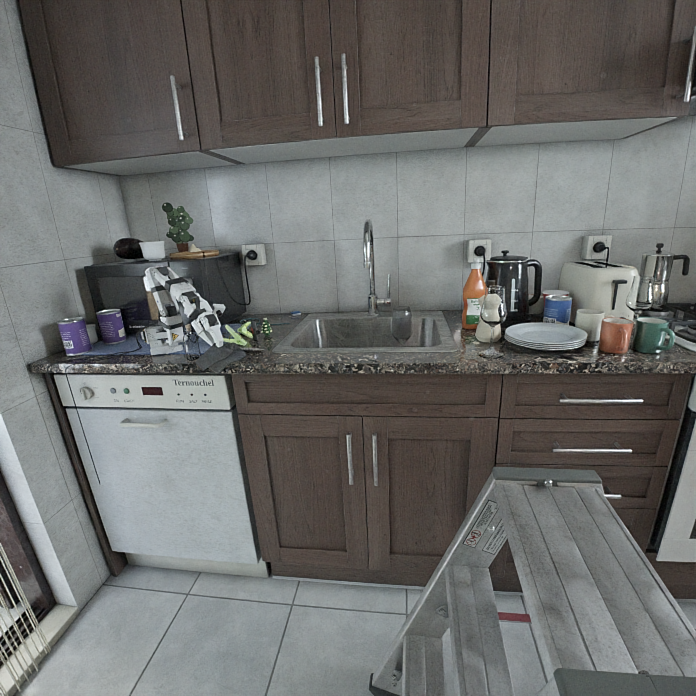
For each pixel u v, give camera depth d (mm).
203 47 1075
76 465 1317
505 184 1385
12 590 1323
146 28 1082
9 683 1082
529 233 1427
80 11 1087
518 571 582
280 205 1510
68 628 1279
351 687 1084
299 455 1190
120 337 1323
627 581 539
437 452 1125
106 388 1197
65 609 1317
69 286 1323
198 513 1322
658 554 1088
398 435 1114
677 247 1374
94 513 1382
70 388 1143
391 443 1135
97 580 1425
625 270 1106
